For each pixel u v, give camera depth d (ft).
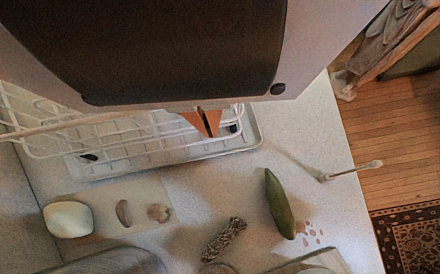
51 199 0.876
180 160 0.836
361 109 3.700
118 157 0.841
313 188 0.861
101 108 0.180
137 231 0.881
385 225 3.865
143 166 0.843
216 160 0.855
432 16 1.917
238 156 0.852
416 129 3.722
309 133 0.842
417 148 3.752
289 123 0.839
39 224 0.849
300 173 0.856
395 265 3.931
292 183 0.860
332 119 0.836
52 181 0.869
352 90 3.517
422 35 2.135
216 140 0.759
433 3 1.783
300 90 0.190
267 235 0.881
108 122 0.829
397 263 3.928
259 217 0.874
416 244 3.892
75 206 0.800
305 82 0.172
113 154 0.840
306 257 0.879
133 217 0.876
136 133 0.832
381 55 2.546
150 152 0.759
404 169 3.787
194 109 0.240
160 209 0.869
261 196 0.866
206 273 0.864
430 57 3.057
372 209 3.858
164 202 0.869
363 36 3.591
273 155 0.851
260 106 0.834
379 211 3.842
